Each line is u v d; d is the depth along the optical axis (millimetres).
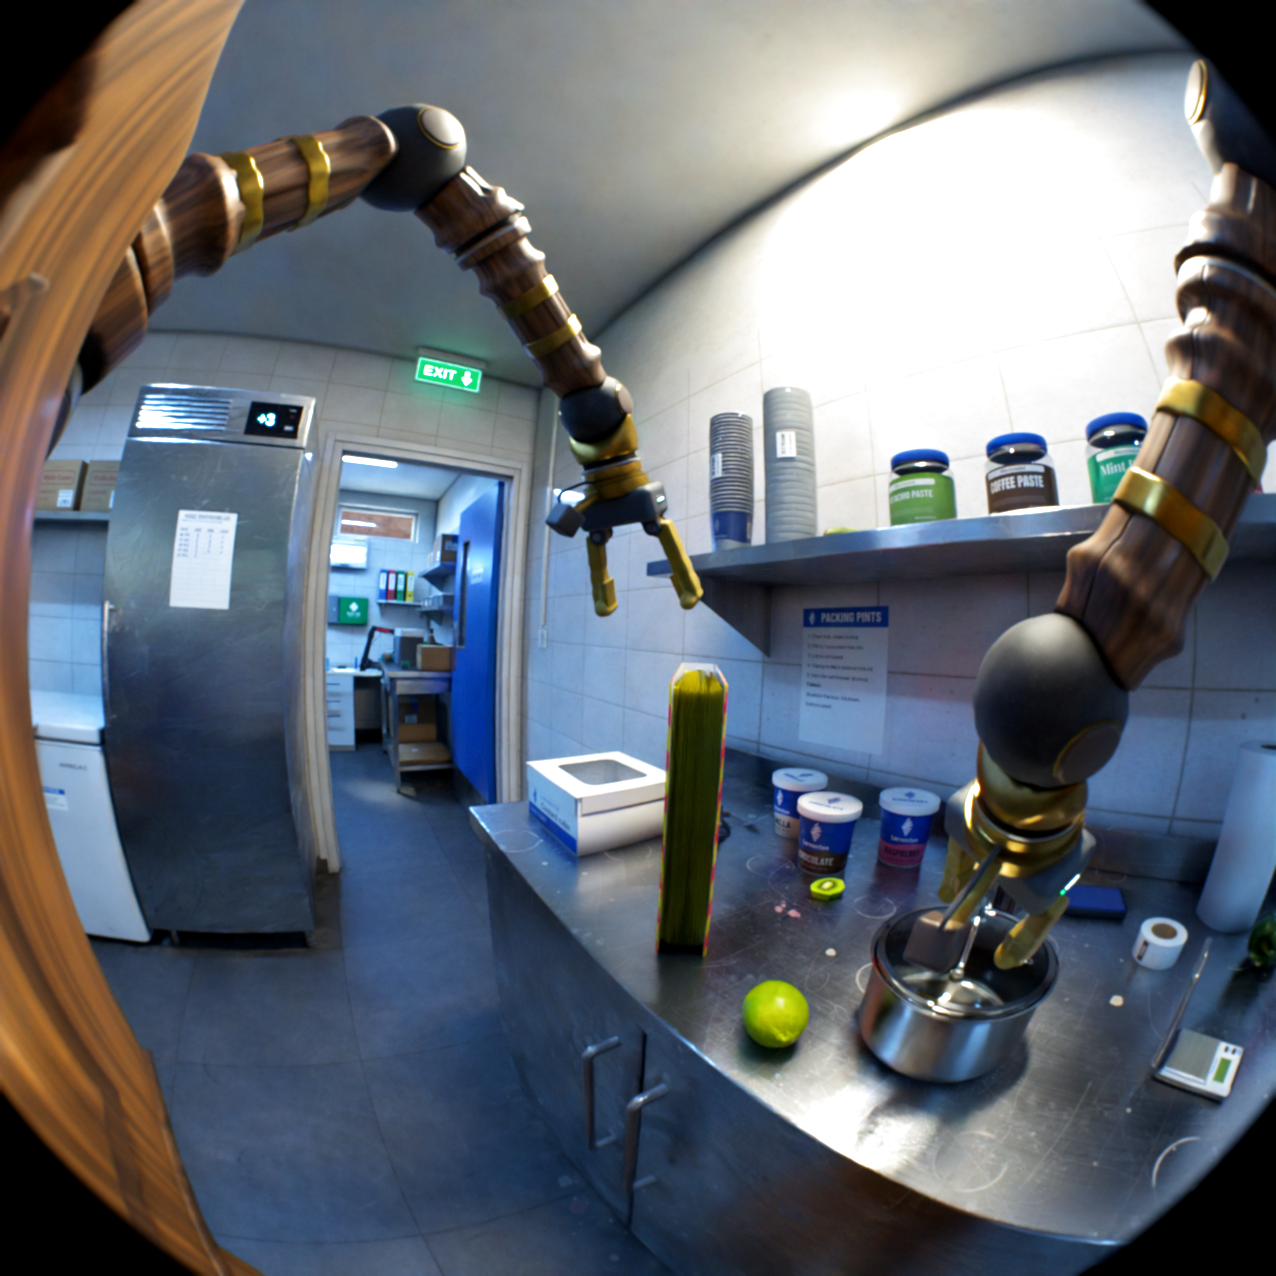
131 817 828
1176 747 377
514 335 1896
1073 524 350
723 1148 259
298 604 1551
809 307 982
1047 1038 195
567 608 1974
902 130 657
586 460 441
